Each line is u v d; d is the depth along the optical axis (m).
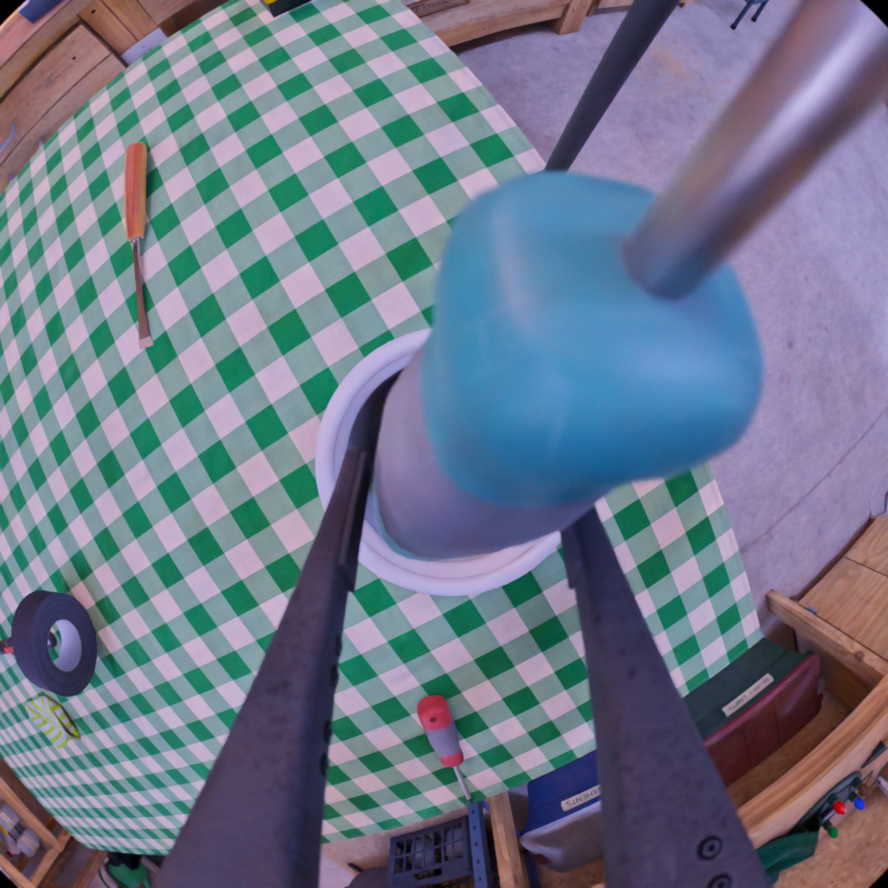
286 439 0.430
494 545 0.067
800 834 0.499
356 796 0.486
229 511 0.437
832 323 1.172
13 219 0.381
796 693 0.999
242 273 0.410
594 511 0.082
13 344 0.405
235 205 0.401
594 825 1.029
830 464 1.231
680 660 0.472
